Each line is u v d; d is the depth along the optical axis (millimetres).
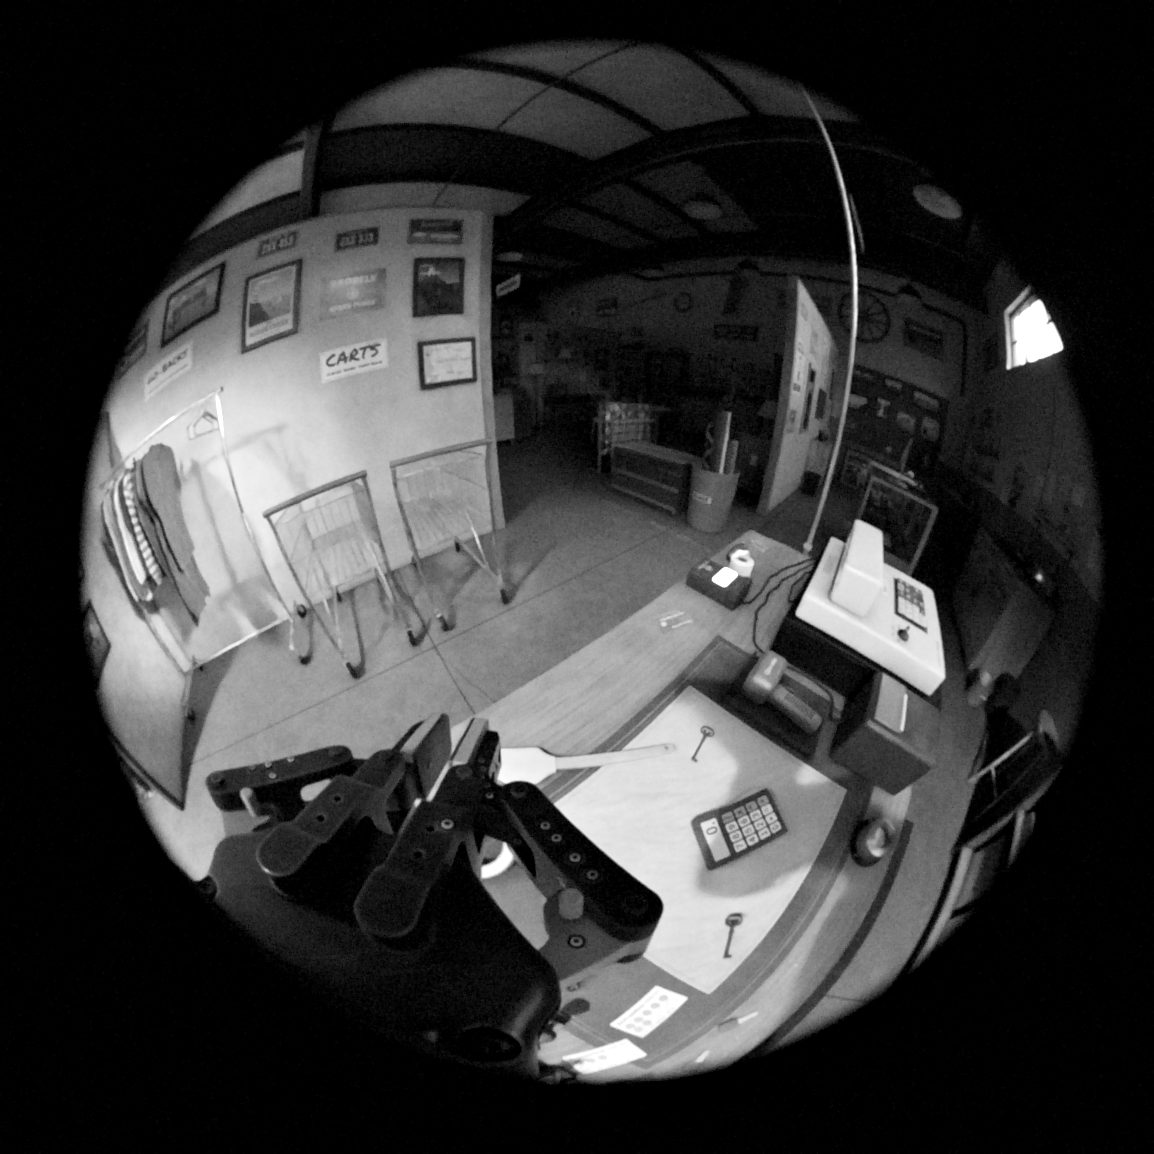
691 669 585
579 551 2414
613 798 377
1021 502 887
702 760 423
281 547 891
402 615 1468
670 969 144
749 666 574
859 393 3979
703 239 4035
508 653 1559
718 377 6000
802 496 3832
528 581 2083
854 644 457
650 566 2261
